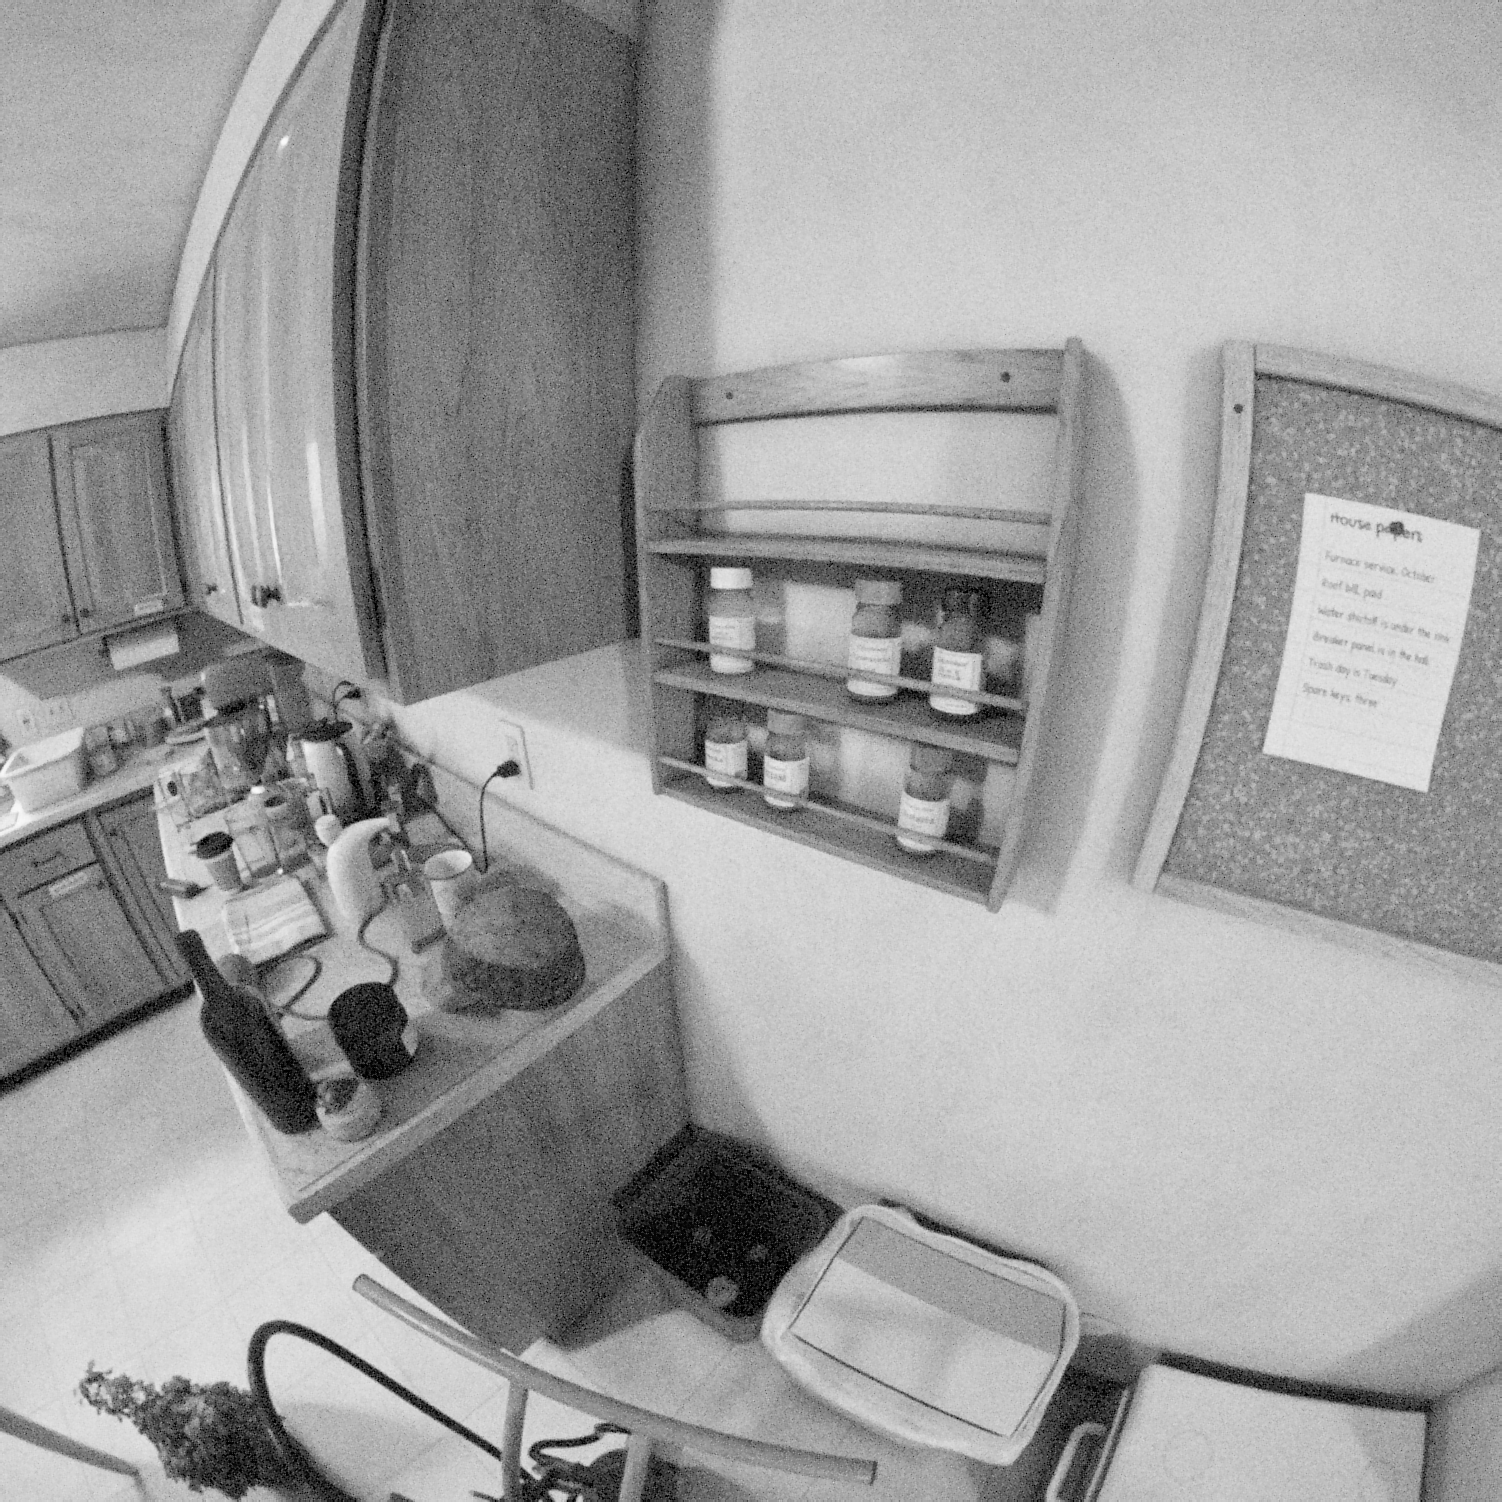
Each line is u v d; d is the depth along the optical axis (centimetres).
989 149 30.5
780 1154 93.2
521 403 48.0
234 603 87.2
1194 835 39.2
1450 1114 26.6
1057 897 49.5
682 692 63.6
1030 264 33.3
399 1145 51.7
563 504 55.4
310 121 29.5
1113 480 36.4
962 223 34.6
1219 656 34.0
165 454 135.5
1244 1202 42.9
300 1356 66.4
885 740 55.4
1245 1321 44.3
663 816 78.6
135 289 87.4
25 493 96.3
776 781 56.9
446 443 43.4
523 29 30.4
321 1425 53.6
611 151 44.4
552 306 46.9
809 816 57.7
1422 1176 28.3
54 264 56.7
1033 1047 55.6
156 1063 127.9
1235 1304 45.2
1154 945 44.7
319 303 34.3
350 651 46.6
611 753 80.9
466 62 28.8
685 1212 100.4
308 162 31.2
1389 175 14.3
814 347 45.9
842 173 37.6
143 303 96.5
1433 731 25.2
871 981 66.3
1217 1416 37.5
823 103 35.1
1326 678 30.0
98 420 111.1
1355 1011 33.3
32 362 82.7
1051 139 27.7
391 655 45.3
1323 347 23.5
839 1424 69.6
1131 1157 51.3
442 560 46.4
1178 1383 45.3
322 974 73.0
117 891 131.5
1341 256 19.7
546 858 98.6
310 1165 45.3
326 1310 78.8
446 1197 58.2
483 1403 68.8
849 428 47.0
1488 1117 23.5
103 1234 70.1
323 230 31.4
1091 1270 59.3
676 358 54.2
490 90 31.9
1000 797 50.1
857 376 43.6
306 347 38.6
